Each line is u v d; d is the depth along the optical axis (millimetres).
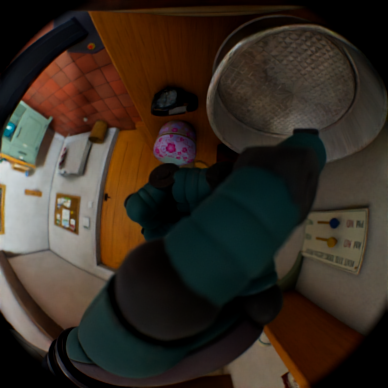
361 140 57
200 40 67
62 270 1027
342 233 138
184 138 223
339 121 94
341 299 78
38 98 433
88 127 1387
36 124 643
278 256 378
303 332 81
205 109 195
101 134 1308
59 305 484
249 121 203
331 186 192
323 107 96
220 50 77
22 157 573
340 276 111
